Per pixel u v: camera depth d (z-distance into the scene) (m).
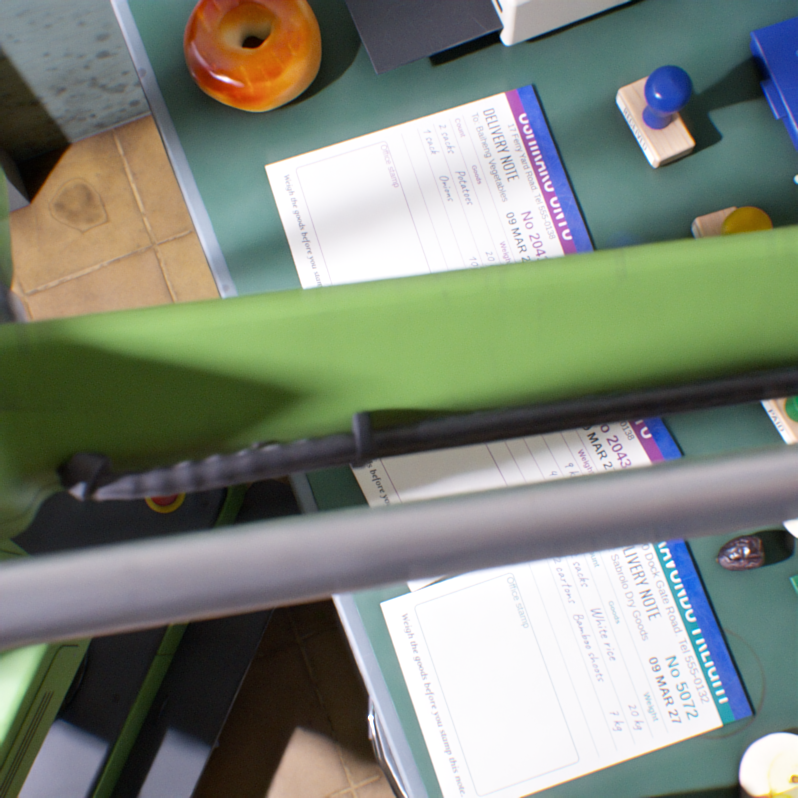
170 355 0.244
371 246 0.819
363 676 0.759
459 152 0.833
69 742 1.233
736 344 0.271
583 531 0.198
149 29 0.868
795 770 0.693
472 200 0.824
